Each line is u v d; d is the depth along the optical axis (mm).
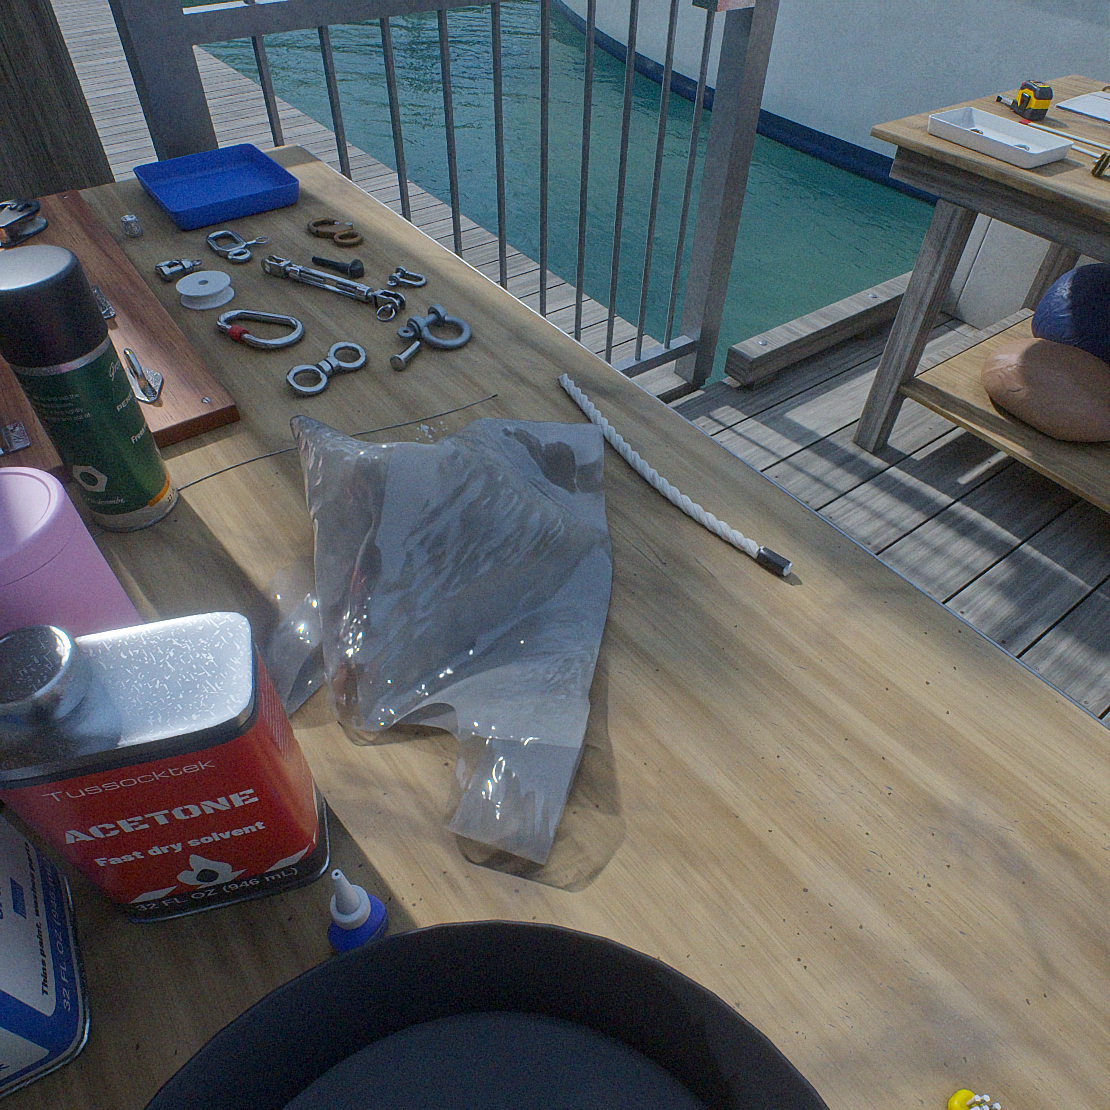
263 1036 306
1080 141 1649
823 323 2365
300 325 788
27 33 1231
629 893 409
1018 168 1517
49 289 458
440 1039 357
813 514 618
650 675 507
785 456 2107
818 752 470
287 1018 311
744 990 377
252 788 331
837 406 2275
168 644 318
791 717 487
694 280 2140
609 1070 349
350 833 430
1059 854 426
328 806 440
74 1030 345
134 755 292
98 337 500
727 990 377
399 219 995
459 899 406
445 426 690
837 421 2223
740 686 502
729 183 1917
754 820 439
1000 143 1525
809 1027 366
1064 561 1848
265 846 368
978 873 419
